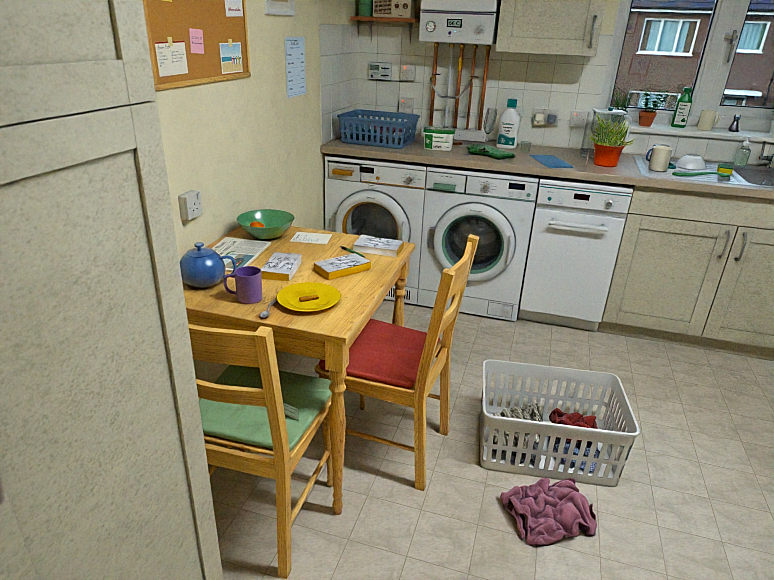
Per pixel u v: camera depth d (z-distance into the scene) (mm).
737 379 2770
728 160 3060
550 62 3115
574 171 2742
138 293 976
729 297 2811
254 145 2402
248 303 1713
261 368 1345
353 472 2106
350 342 1723
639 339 3094
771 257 2684
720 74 3079
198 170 2047
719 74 3080
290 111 2674
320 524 1884
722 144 3037
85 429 906
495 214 2929
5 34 673
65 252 810
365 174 3088
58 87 746
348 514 1926
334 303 1700
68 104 765
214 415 1675
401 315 2336
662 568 1779
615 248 2843
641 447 2292
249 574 1707
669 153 2768
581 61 3069
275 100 2516
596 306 3001
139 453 1051
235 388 1423
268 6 2300
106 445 960
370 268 1988
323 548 1799
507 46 2858
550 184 2808
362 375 1904
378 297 1820
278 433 1468
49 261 786
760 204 2597
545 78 3156
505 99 3264
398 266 2027
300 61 2681
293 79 2641
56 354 825
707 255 2765
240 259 2013
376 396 1931
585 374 2305
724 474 2169
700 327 2916
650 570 1771
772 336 2829
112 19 823
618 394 2221
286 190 2769
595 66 3059
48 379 818
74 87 770
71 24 759
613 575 1750
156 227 981
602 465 2184
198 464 1248
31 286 764
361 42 3369
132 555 1082
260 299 1734
